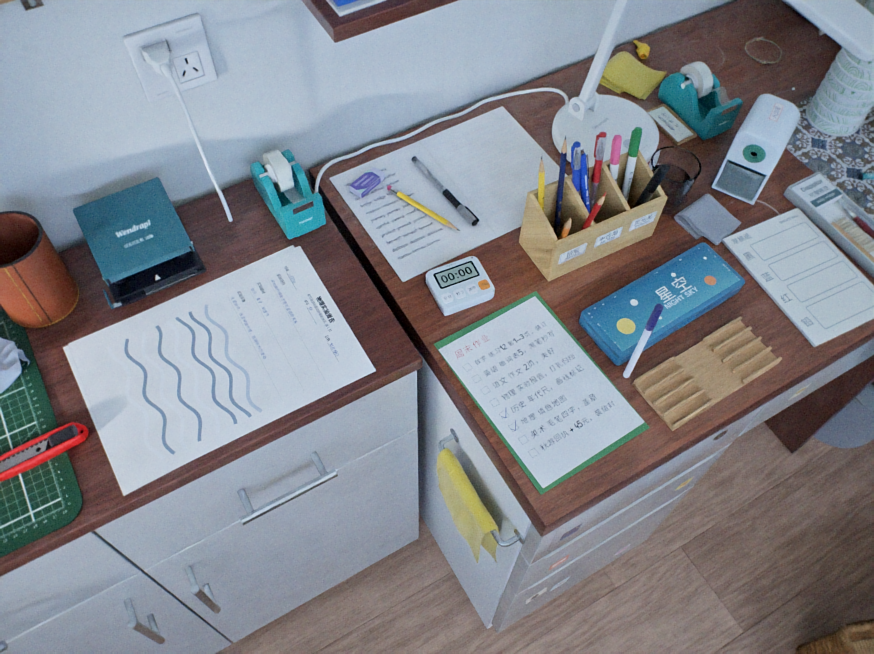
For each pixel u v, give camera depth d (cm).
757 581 150.3
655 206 94.7
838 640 128.9
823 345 92.0
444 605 147.1
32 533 75.1
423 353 93.6
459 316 93.6
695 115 109.9
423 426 116.8
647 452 84.2
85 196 92.4
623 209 93.7
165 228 88.5
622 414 86.5
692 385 88.1
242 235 96.2
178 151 94.5
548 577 115.1
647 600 148.1
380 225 101.0
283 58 92.0
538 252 95.6
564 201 95.4
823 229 101.4
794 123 98.3
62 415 82.4
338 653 142.2
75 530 75.8
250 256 94.4
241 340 87.7
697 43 122.6
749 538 155.0
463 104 115.3
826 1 74.3
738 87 117.0
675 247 99.9
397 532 136.9
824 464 163.9
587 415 86.3
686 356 90.2
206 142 95.7
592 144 107.2
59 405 83.0
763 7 127.9
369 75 101.2
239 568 109.2
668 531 155.5
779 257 98.5
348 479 104.6
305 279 92.5
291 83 95.5
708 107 112.6
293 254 94.5
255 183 98.9
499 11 104.5
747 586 149.8
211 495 86.4
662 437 85.2
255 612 129.4
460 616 146.0
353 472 103.6
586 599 148.1
